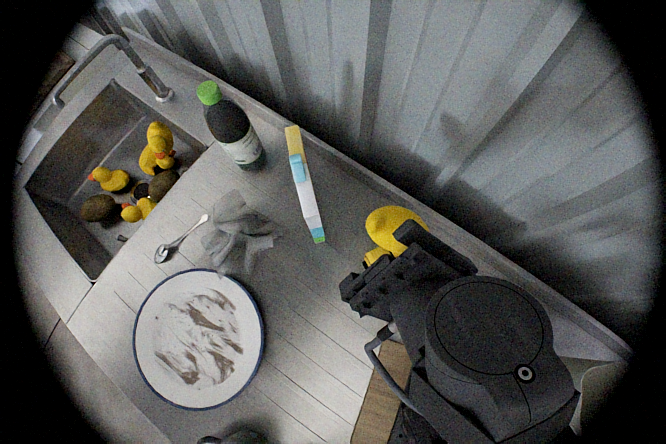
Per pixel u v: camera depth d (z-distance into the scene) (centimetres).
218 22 54.6
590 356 47.0
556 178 37.0
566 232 44.5
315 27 41.5
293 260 53.5
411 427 33.5
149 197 75.3
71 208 75.1
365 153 64.9
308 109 65.5
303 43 46.4
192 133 61.9
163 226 55.8
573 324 48.9
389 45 36.4
